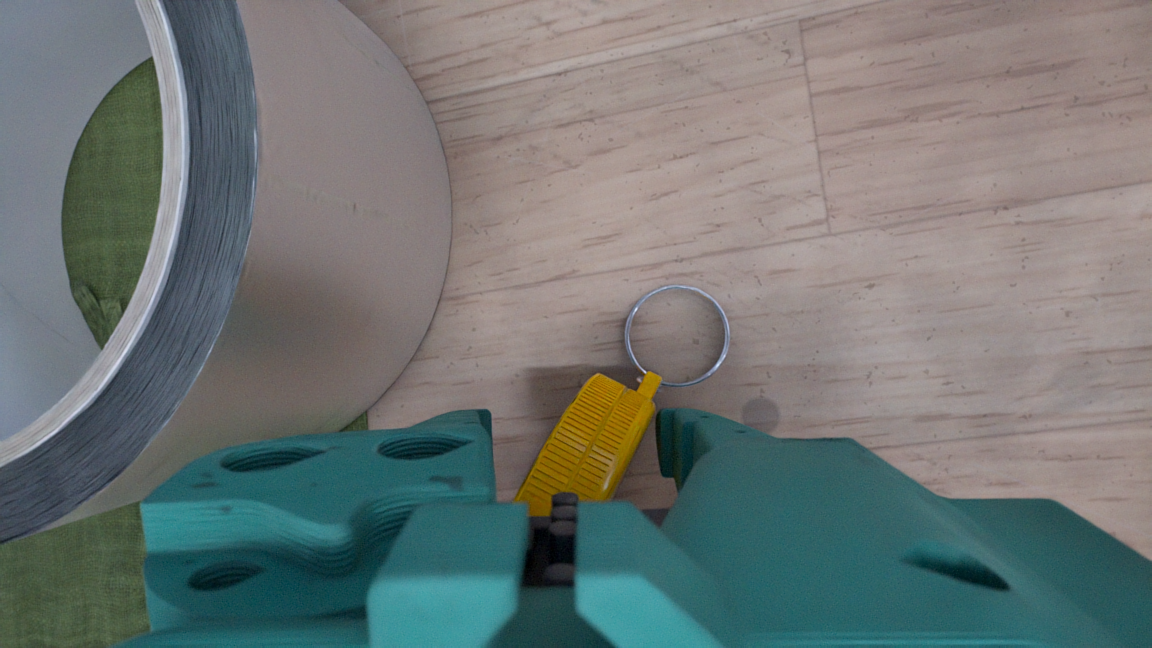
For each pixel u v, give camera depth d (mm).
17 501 93
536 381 149
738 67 141
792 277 140
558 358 148
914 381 136
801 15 138
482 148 150
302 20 102
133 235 164
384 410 155
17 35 140
